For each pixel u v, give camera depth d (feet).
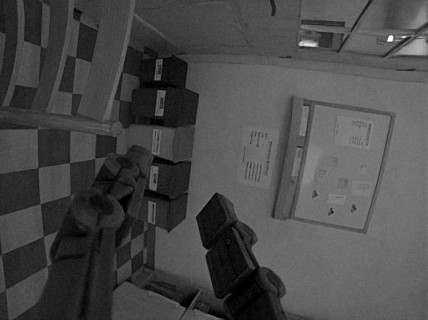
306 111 4.856
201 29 3.940
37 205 3.245
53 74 1.124
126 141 5.305
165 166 5.038
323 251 5.142
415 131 4.145
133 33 4.309
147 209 5.355
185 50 5.314
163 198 5.378
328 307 5.236
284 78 4.987
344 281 5.026
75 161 3.921
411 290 4.509
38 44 2.818
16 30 1.156
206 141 5.838
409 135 4.195
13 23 1.161
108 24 1.087
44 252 3.442
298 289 5.468
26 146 2.946
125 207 0.233
